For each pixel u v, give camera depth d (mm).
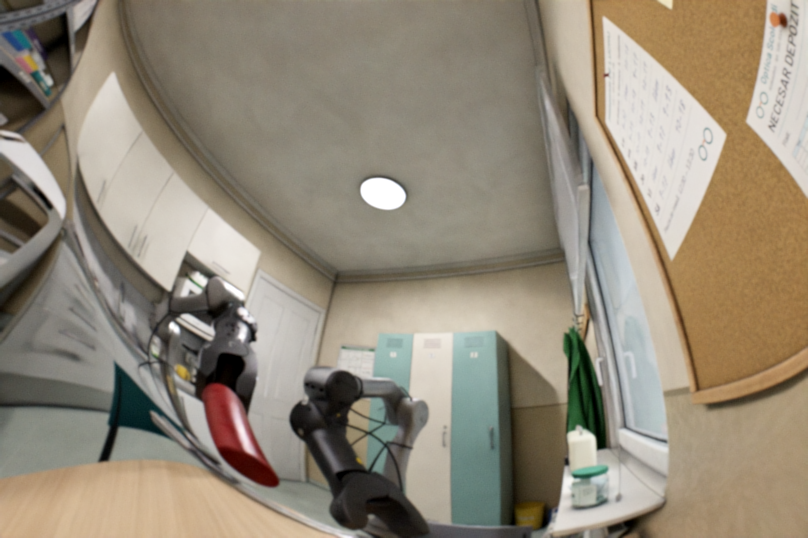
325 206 2253
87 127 439
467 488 1095
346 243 2663
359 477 189
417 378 1764
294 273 2518
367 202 2207
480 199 2180
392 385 449
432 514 909
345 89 1522
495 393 1591
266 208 2304
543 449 1506
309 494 908
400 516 146
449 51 1395
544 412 1734
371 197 2053
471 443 1358
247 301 1864
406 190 2105
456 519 864
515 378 1992
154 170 1119
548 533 473
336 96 1550
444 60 1428
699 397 201
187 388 639
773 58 114
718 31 162
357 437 1761
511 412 1792
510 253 2765
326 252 2817
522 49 1390
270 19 1206
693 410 231
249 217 2156
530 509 975
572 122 1115
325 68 1427
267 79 1442
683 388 278
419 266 2954
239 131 1692
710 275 224
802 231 104
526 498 1178
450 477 1177
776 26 96
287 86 1485
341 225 2443
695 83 214
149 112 1266
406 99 1581
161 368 209
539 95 1205
